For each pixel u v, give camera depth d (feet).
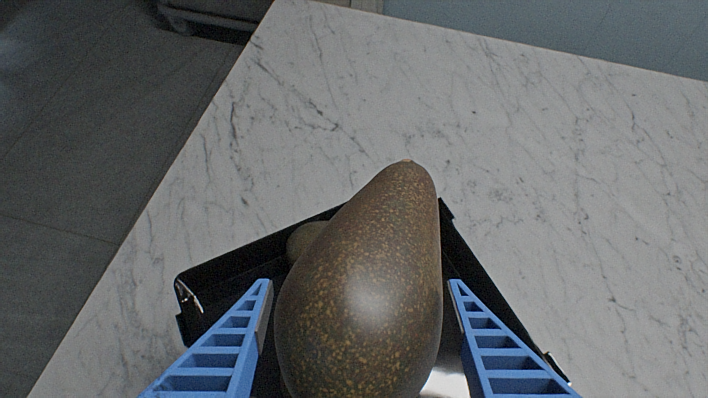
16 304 4.534
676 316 2.185
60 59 6.337
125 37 6.586
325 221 1.337
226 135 2.729
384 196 0.579
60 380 2.007
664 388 2.016
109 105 5.907
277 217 2.442
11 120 5.760
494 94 2.925
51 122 5.750
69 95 5.990
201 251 2.335
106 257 4.806
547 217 2.460
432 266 0.545
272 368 1.294
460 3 3.806
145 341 2.098
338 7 3.362
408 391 0.495
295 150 2.676
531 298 2.224
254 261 1.420
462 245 1.348
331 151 2.675
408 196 0.587
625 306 2.208
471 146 2.705
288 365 0.490
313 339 0.469
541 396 0.369
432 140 2.725
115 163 5.433
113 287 2.231
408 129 2.767
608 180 2.589
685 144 2.730
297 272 0.528
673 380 2.034
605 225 2.438
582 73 3.032
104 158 5.469
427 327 0.505
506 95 2.922
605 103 2.895
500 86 2.962
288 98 2.888
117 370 2.031
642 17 3.515
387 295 0.483
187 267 2.289
